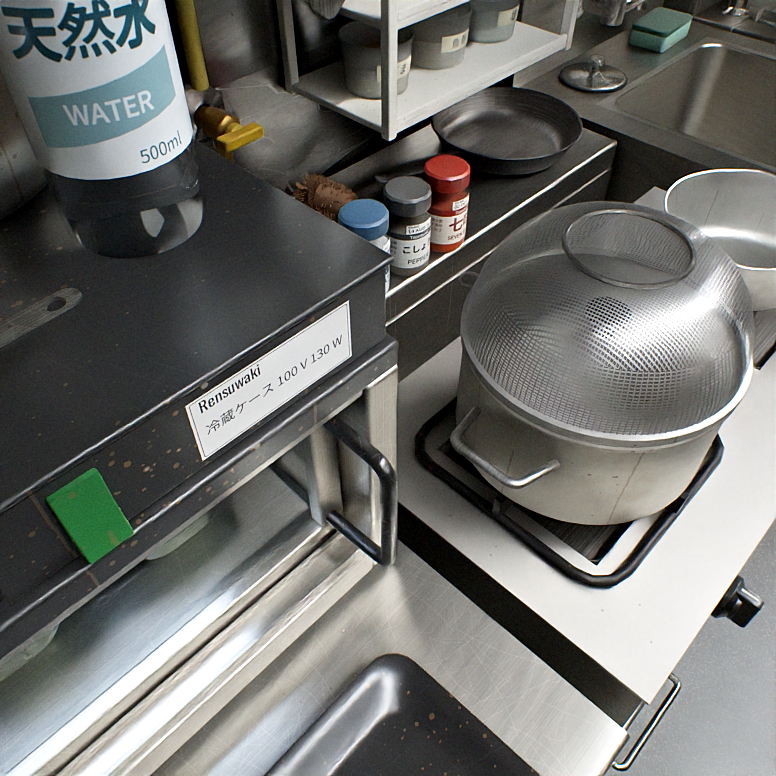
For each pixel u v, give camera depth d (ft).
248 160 2.623
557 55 3.627
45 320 0.842
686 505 1.935
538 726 1.466
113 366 0.917
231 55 2.336
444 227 2.484
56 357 0.928
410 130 3.225
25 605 0.872
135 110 0.901
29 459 0.814
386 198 2.289
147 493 0.950
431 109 2.404
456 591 1.671
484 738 1.389
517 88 3.231
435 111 2.422
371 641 1.588
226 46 2.305
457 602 1.653
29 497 0.802
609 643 1.689
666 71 3.684
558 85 3.531
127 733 1.330
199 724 1.404
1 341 0.821
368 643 1.585
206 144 2.450
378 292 1.110
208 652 1.430
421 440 2.071
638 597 1.770
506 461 1.746
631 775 3.912
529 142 3.123
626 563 1.805
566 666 1.783
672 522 1.896
